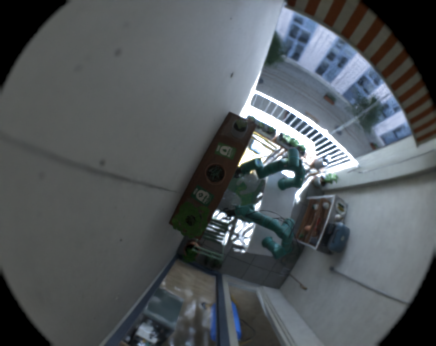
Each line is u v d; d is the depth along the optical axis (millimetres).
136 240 412
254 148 2412
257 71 1100
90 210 168
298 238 2108
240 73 615
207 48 235
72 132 93
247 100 1556
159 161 356
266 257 2182
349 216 1414
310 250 1965
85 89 80
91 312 158
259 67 1080
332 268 1211
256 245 1526
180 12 94
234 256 2194
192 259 1724
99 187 178
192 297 2045
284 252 1111
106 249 242
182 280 2110
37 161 53
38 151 52
